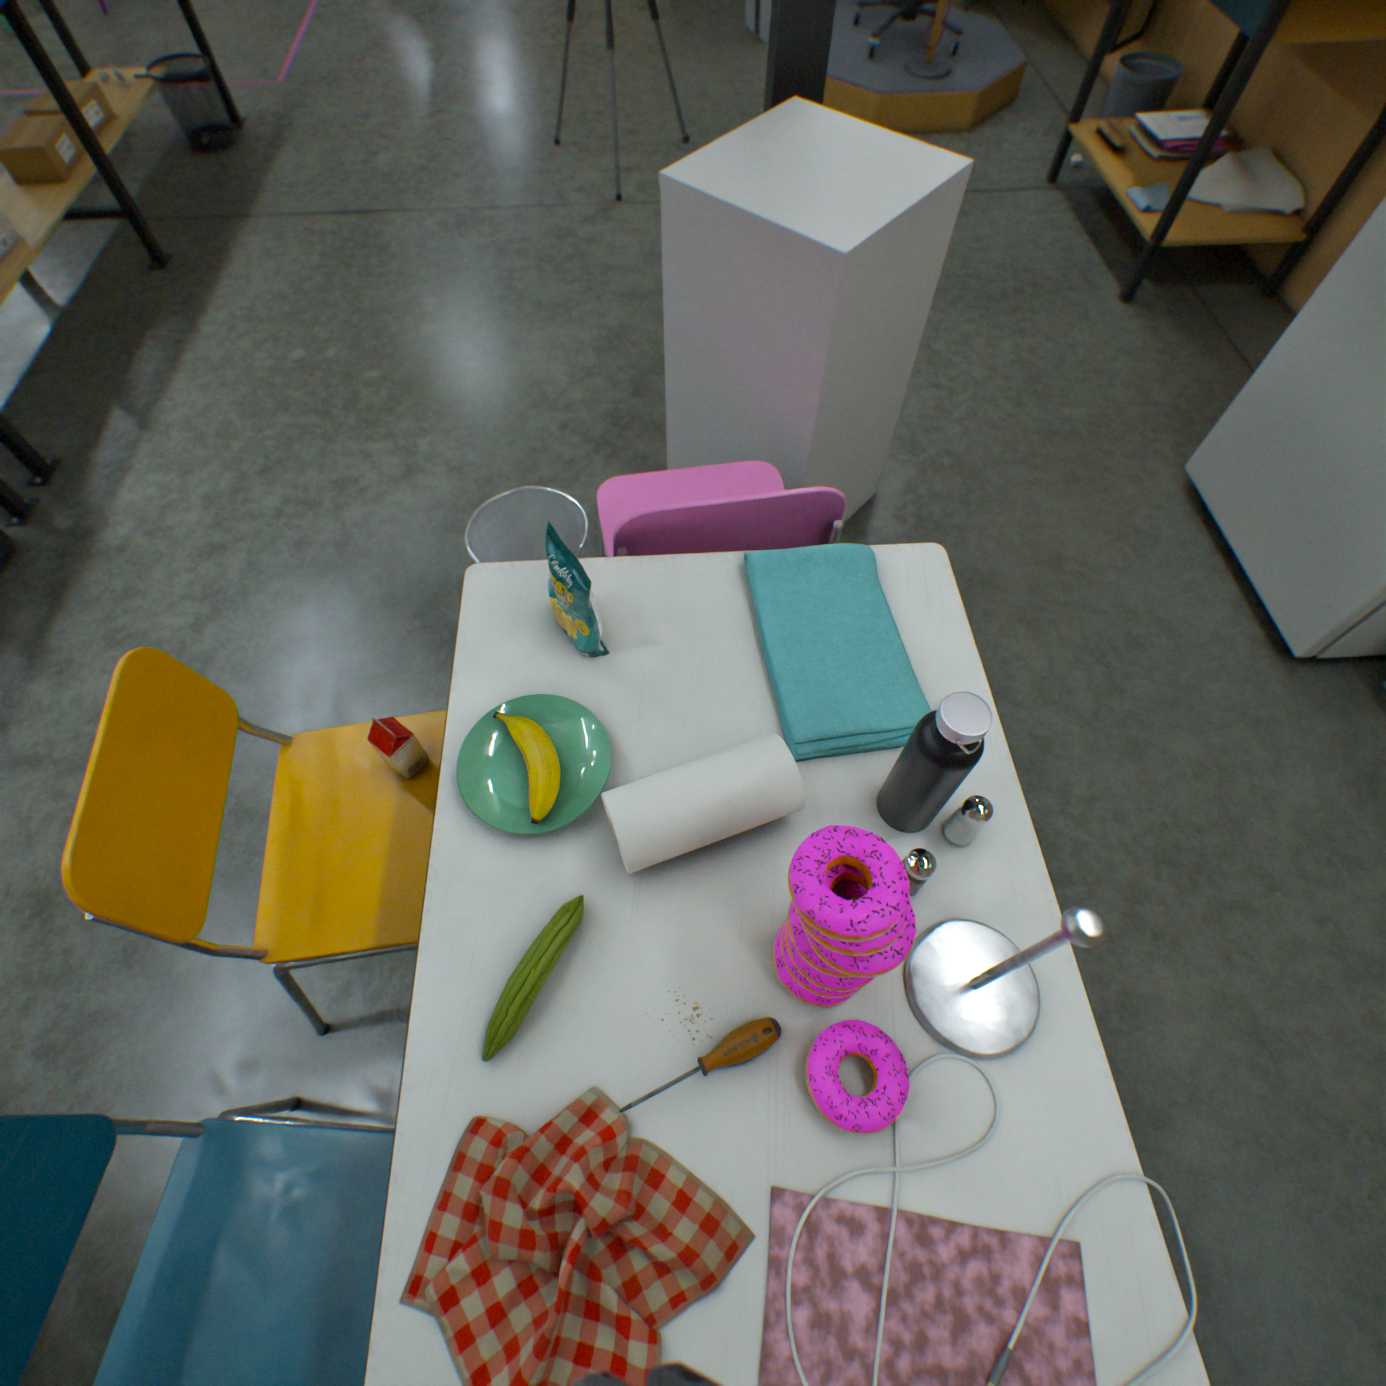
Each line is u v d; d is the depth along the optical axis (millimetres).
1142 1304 691
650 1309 690
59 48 4039
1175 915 1602
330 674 1935
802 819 940
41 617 2036
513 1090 785
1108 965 1550
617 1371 667
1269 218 2652
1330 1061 1455
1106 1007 1508
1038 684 1906
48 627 2019
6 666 1954
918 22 3749
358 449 2377
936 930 856
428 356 2623
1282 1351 1233
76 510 2245
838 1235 717
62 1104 1429
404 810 1258
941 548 1173
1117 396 2490
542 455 2358
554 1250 699
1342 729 1834
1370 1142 1385
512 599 1125
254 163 3358
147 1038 1489
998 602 2044
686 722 1013
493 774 969
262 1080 1449
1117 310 2741
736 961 851
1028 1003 815
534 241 3008
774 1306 690
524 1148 733
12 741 1838
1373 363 1647
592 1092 776
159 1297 925
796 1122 768
